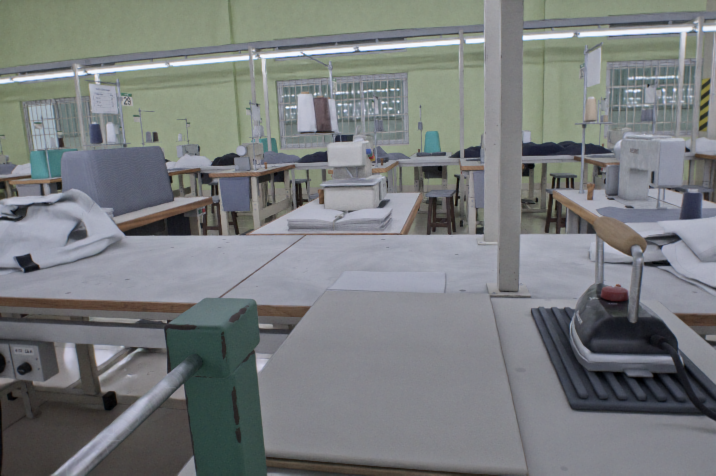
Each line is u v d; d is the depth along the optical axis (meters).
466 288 1.047
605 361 0.577
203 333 0.290
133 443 1.807
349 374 0.597
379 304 0.837
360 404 0.530
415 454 0.442
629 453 0.450
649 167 1.860
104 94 2.632
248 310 0.324
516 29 0.897
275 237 1.662
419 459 0.435
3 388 1.871
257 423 0.342
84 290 1.145
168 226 3.016
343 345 0.681
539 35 5.416
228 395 0.307
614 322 0.580
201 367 0.295
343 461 0.443
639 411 0.514
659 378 0.560
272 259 1.377
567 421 0.506
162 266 1.339
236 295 1.066
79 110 6.419
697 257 1.057
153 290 1.125
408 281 1.099
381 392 0.552
